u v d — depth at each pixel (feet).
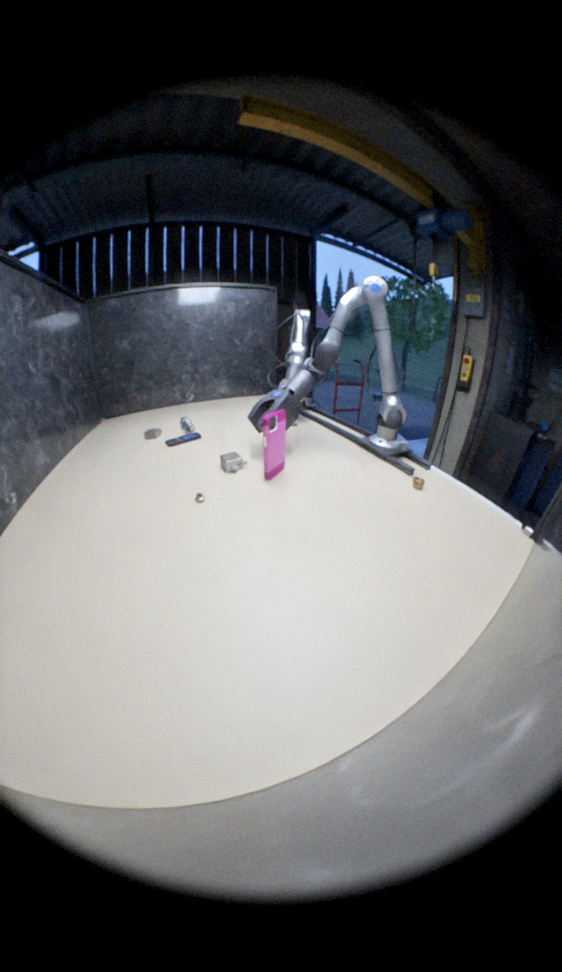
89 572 0.888
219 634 0.719
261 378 4.625
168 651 0.640
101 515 1.276
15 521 1.131
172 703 0.483
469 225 1.178
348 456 2.032
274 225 3.839
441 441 4.786
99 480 1.677
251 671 0.606
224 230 3.614
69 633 0.603
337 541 1.132
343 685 0.550
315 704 0.505
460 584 0.822
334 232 5.232
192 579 0.927
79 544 1.038
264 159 1.937
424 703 0.397
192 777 0.288
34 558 0.887
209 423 2.961
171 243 3.397
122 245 2.929
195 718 0.453
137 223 2.750
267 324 4.028
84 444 2.553
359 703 0.490
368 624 0.736
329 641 0.694
